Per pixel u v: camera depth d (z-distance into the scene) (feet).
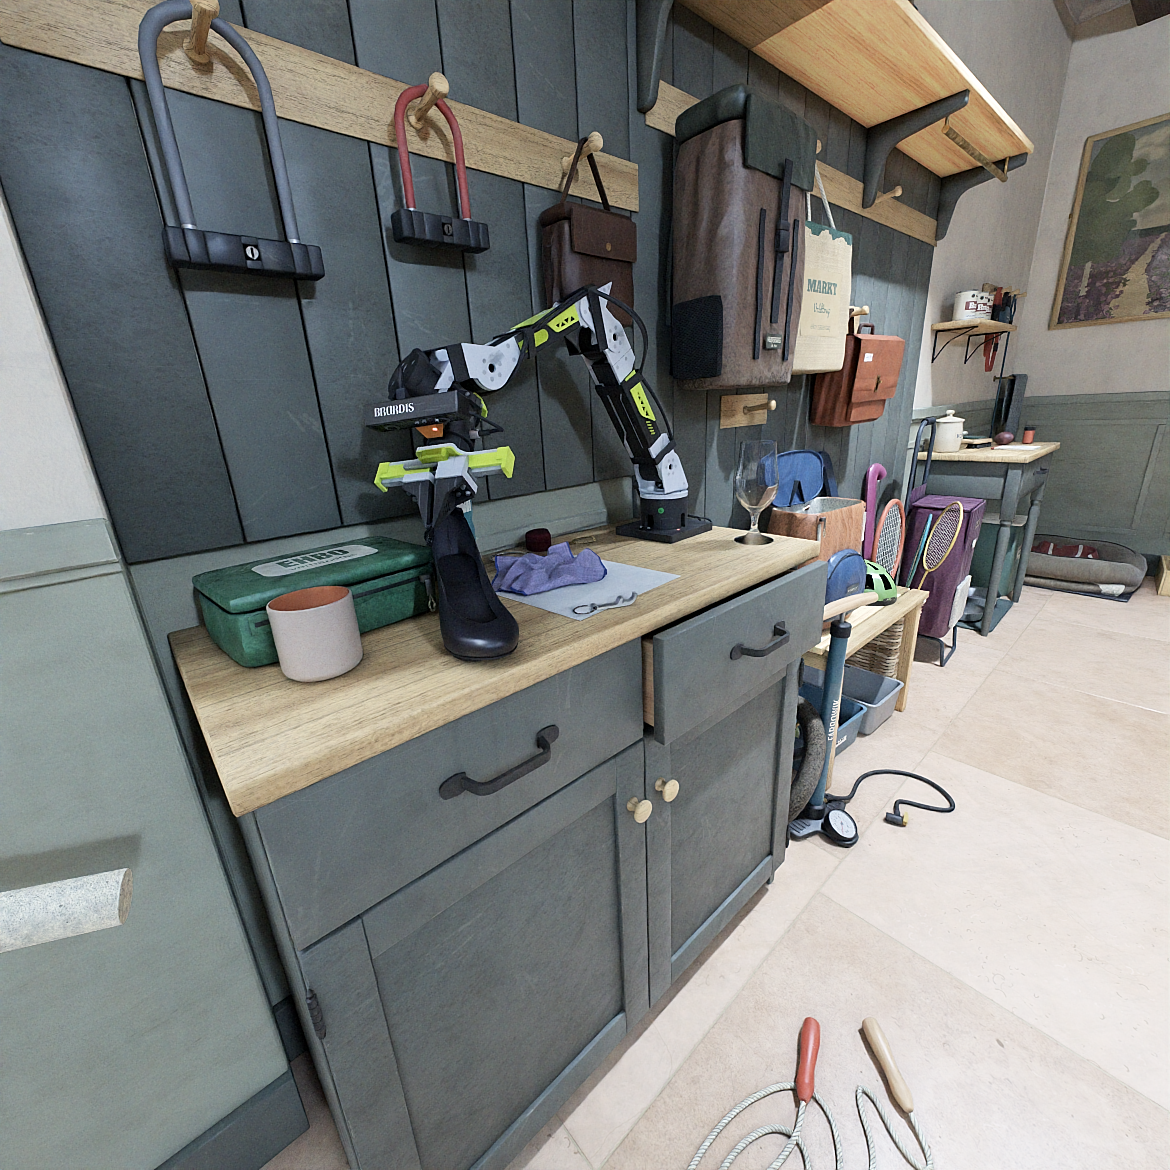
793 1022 3.100
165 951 2.196
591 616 2.213
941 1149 2.550
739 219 3.198
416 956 1.847
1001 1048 2.924
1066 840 4.221
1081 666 6.764
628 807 2.445
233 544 2.358
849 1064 2.892
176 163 1.880
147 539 2.157
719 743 2.955
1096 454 9.844
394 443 2.735
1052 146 9.285
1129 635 7.502
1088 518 10.137
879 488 7.076
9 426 1.623
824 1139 2.607
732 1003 3.216
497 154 2.775
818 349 4.558
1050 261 9.680
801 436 5.446
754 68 3.929
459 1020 2.047
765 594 2.680
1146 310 8.942
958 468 7.462
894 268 6.078
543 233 2.955
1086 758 5.120
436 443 2.218
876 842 4.303
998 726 5.673
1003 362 9.242
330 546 2.458
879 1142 2.585
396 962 1.796
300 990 1.859
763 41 3.788
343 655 1.791
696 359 3.535
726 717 2.949
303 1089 2.918
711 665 2.476
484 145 2.721
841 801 4.699
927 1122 2.646
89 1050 2.088
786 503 4.844
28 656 1.752
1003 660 7.019
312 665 1.741
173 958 2.222
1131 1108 2.655
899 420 7.056
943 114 4.686
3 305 1.568
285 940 1.777
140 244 1.973
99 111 1.841
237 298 2.194
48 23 1.721
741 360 3.498
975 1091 2.752
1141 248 8.819
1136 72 8.451
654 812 2.615
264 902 2.503
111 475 2.047
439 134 2.569
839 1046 2.974
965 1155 2.525
